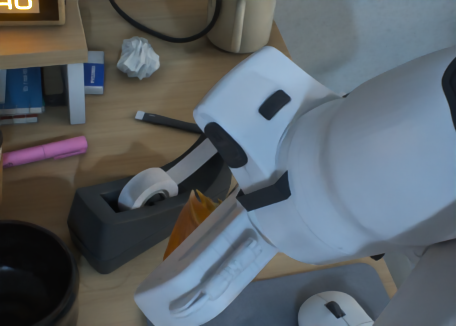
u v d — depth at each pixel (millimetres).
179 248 553
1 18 806
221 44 982
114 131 884
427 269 407
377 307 758
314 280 772
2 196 810
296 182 440
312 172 430
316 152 429
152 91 932
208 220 564
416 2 1190
